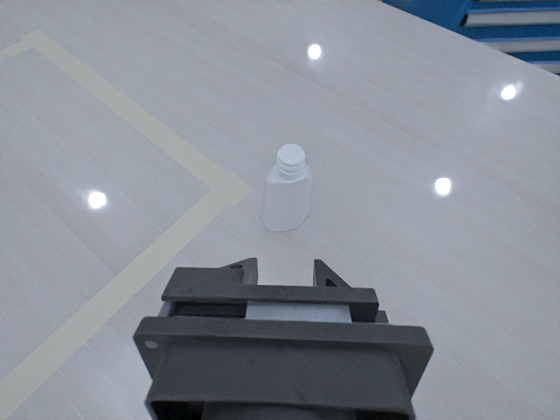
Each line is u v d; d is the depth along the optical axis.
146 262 0.325
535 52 1.076
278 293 0.114
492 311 0.309
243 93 0.459
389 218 0.359
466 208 0.369
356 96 0.462
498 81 0.488
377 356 0.095
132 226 0.346
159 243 0.336
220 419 0.088
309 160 0.399
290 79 0.478
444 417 0.264
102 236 0.339
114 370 0.275
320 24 0.555
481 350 0.291
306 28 0.548
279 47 0.518
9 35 0.515
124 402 0.263
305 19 0.562
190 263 0.326
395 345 0.096
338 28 0.550
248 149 0.406
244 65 0.492
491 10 0.916
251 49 0.513
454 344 0.293
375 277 0.324
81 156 0.393
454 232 0.352
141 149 0.401
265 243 0.340
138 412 0.260
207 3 0.580
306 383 0.088
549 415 0.266
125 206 0.358
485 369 0.283
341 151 0.408
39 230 0.340
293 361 0.094
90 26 0.534
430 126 0.435
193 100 0.449
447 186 0.384
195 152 0.400
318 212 0.361
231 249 0.335
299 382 0.089
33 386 0.267
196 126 0.424
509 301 0.315
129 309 0.301
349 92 0.466
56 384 0.268
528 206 0.373
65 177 0.376
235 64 0.492
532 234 0.354
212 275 0.123
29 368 0.274
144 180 0.377
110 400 0.264
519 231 0.355
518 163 0.406
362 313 0.114
